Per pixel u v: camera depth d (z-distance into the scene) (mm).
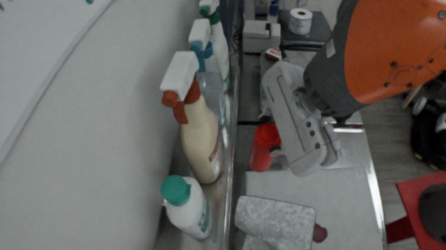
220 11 569
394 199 1546
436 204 622
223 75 551
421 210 672
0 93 97
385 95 253
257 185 782
